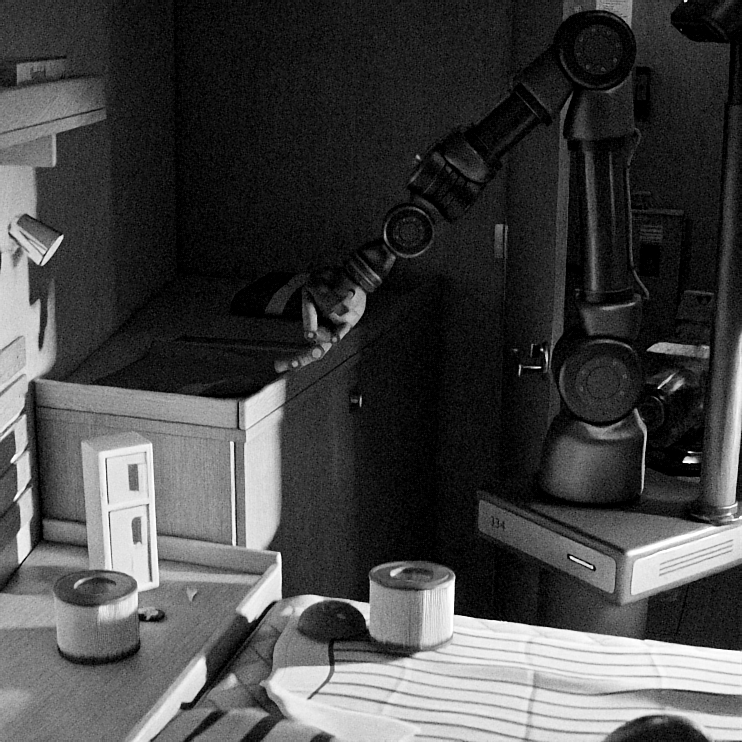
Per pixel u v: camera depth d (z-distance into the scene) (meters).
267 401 1.905
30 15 1.859
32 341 1.934
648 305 5.471
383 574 1.614
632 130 1.803
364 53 2.733
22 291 1.880
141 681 1.552
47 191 1.983
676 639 3.267
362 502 2.407
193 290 2.800
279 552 2.025
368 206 2.808
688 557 1.798
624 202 1.837
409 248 1.834
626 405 1.859
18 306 1.864
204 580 1.847
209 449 1.865
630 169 5.449
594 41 1.748
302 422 2.074
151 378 2.085
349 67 2.750
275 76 2.805
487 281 2.765
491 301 2.772
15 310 1.851
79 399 1.915
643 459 1.912
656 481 1.996
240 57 2.820
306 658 1.584
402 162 2.762
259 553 1.861
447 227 2.765
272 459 1.965
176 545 1.901
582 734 1.410
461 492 2.892
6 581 1.829
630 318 1.846
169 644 1.650
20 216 1.676
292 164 2.840
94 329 2.284
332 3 2.729
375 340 2.373
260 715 1.093
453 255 2.775
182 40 2.852
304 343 2.320
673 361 4.404
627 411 1.862
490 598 2.923
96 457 1.731
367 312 2.601
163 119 2.783
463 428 2.856
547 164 2.212
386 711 1.461
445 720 1.440
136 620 1.622
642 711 1.458
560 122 2.093
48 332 2.013
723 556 1.844
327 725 1.420
